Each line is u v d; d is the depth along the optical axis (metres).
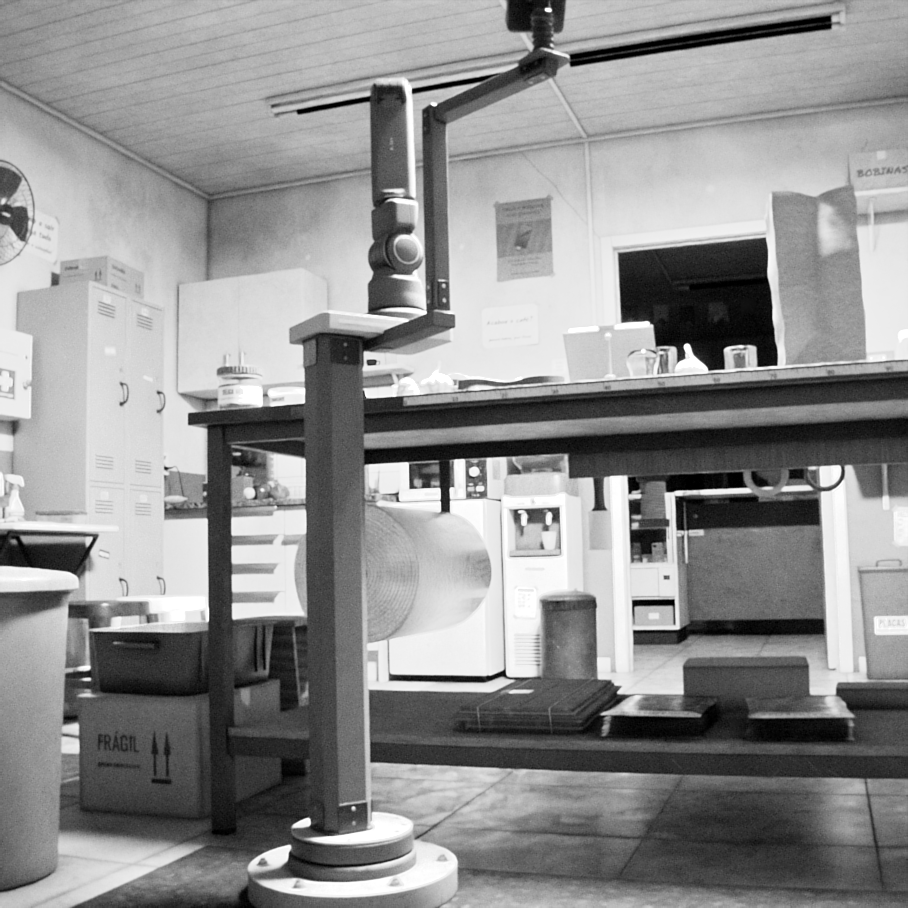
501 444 2.761
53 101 4.732
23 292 4.555
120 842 2.136
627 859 1.961
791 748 1.849
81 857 2.021
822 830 2.099
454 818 2.319
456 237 5.582
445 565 2.345
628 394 1.983
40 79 4.493
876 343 4.849
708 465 2.606
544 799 2.481
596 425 2.452
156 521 4.821
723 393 1.936
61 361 4.453
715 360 10.560
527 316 5.417
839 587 4.813
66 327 4.459
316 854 1.717
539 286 5.411
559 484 4.937
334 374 1.821
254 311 5.603
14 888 1.811
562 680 2.536
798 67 4.573
